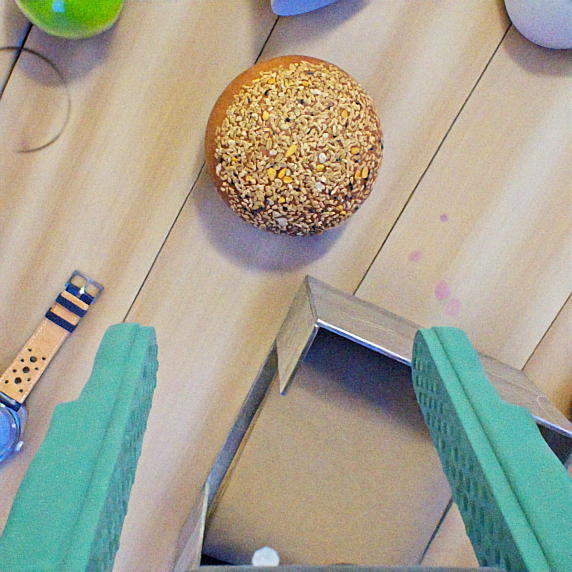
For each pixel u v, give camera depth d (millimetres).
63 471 124
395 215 429
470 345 171
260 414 436
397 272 437
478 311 444
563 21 373
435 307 442
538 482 126
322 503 449
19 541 111
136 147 416
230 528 450
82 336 439
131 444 141
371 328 382
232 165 367
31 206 421
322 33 405
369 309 421
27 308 434
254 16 402
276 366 443
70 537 112
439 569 66
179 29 402
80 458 128
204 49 405
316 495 448
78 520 116
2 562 107
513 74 414
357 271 436
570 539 115
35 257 428
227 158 368
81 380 445
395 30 406
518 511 121
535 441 137
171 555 473
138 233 426
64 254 428
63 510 116
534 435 139
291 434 438
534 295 443
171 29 402
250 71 372
